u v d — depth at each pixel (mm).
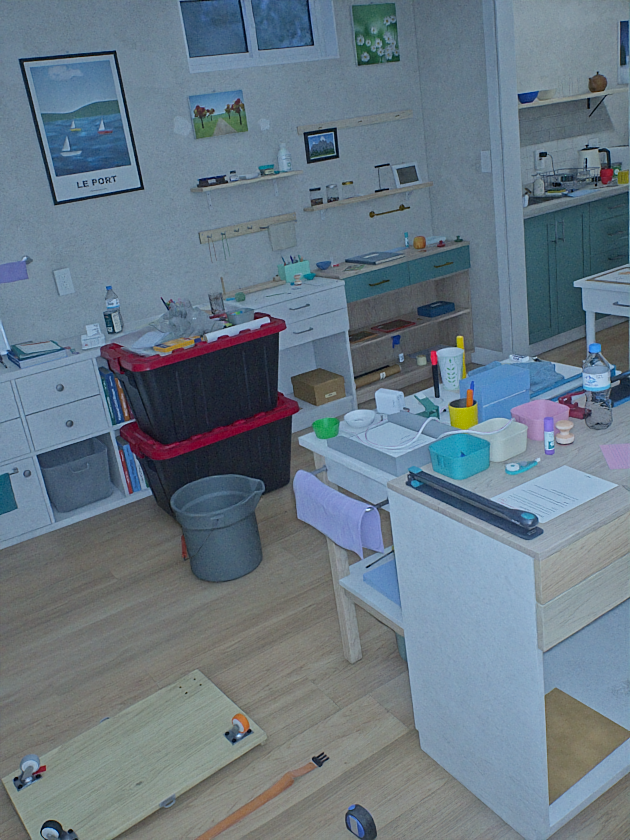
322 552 2975
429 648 1801
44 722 2290
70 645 2636
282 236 4194
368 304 4669
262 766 2013
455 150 4469
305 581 2803
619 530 1501
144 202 3817
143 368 2993
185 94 3808
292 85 4106
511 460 1749
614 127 5524
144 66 3672
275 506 3395
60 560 3210
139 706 2237
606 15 5237
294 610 2644
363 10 4208
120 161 3702
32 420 3323
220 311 3516
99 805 1915
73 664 2534
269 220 4193
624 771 1758
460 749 1822
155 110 3746
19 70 3388
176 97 3787
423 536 1678
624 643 2143
